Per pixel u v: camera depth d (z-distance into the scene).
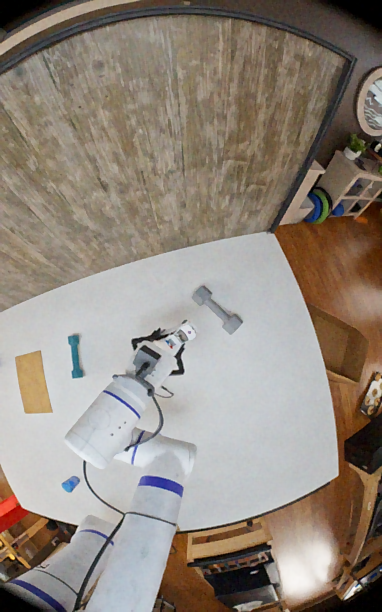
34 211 0.376
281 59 0.123
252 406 0.641
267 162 0.435
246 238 0.821
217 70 0.170
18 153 0.210
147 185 0.448
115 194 0.443
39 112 0.155
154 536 0.159
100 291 0.778
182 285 0.771
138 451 0.342
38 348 0.720
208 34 0.086
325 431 0.585
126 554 0.113
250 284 0.763
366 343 1.122
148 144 0.328
